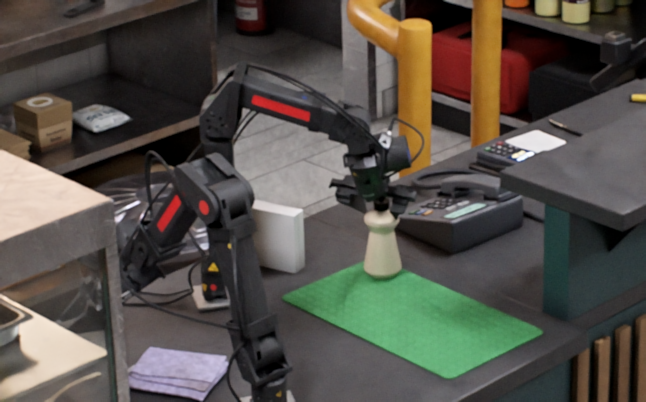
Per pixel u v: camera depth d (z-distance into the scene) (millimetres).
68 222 2690
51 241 2678
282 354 3252
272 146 6751
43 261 2678
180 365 3407
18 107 5428
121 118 5602
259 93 3484
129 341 3533
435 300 3648
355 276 3750
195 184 3176
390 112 6998
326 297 3671
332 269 3787
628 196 3447
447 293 3673
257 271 3217
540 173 3552
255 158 6655
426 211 3921
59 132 5446
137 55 5889
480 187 3929
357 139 3502
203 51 5641
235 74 3484
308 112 3497
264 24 7825
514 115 6581
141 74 5904
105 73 6017
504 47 6605
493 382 3366
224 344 3513
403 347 3480
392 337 3516
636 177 3524
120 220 4781
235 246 3156
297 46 7709
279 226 3748
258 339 3214
